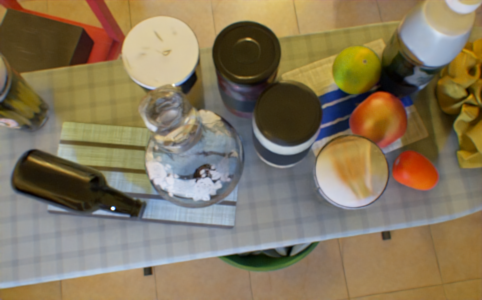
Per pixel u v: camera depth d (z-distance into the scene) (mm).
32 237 654
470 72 669
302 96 547
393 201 659
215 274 1471
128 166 675
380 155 520
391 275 1462
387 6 1678
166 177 492
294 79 702
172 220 656
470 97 650
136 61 512
